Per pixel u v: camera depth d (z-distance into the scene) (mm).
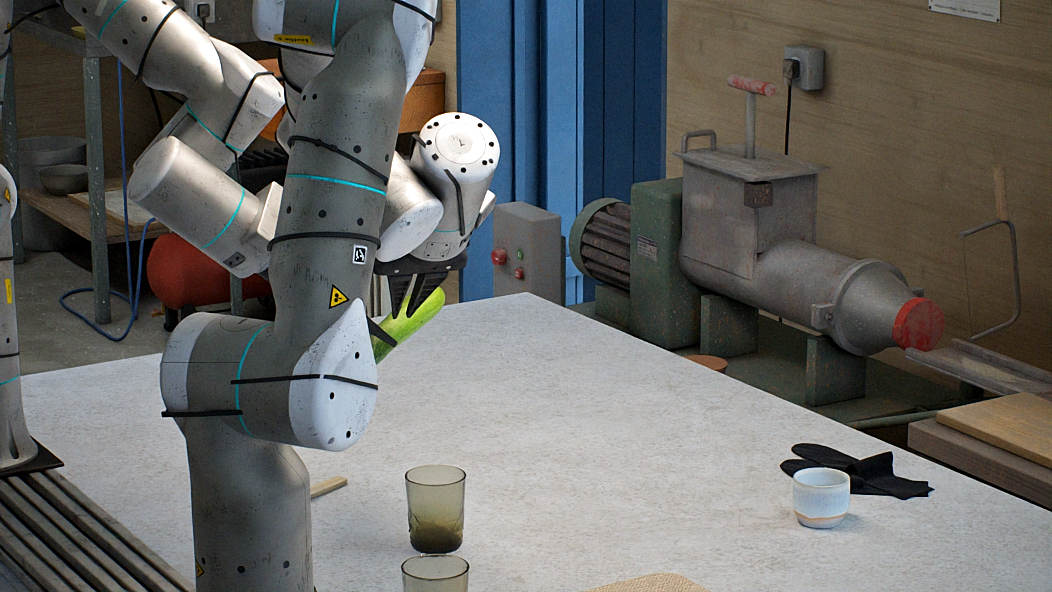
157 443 3334
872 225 4656
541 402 3518
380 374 3665
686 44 5160
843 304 3979
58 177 7357
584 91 6285
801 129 4824
